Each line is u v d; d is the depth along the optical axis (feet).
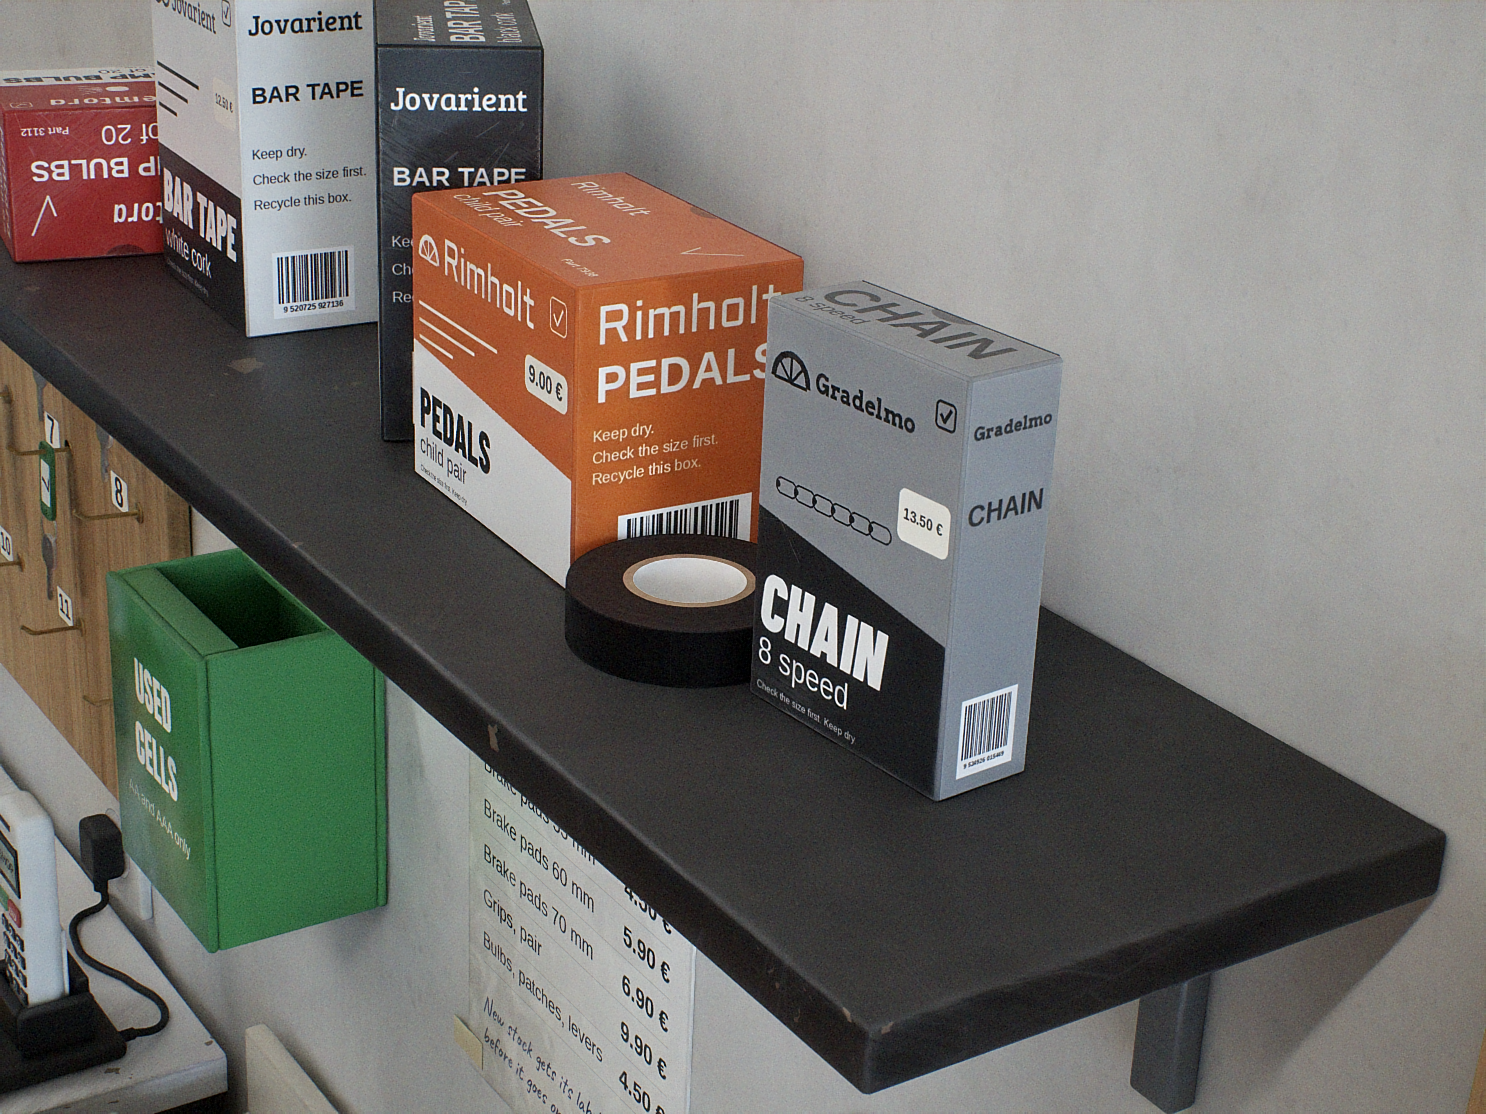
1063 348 2.614
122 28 4.829
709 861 2.160
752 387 2.702
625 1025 3.747
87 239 3.749
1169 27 2.397
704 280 2.621
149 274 3.705
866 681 2.316
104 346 3.386
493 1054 4.184
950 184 2.727
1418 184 2.172
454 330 2.822
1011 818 2.255
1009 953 2.041
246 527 2.884
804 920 2.075
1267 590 2.420
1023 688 2.295
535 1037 4.029
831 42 2.867
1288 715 2.426
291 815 4.282
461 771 4.108
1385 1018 2.389
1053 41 2.542
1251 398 2.391
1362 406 2.272
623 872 2.235
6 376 5.719
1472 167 2.119
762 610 2.423
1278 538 2.394
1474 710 2.225
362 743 4.311
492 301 2.722
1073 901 2.123
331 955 4.771
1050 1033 2.850
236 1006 5.306
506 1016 4.111
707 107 3.114
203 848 4.214
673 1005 3.605
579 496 2.634
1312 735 2.403
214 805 4.192
